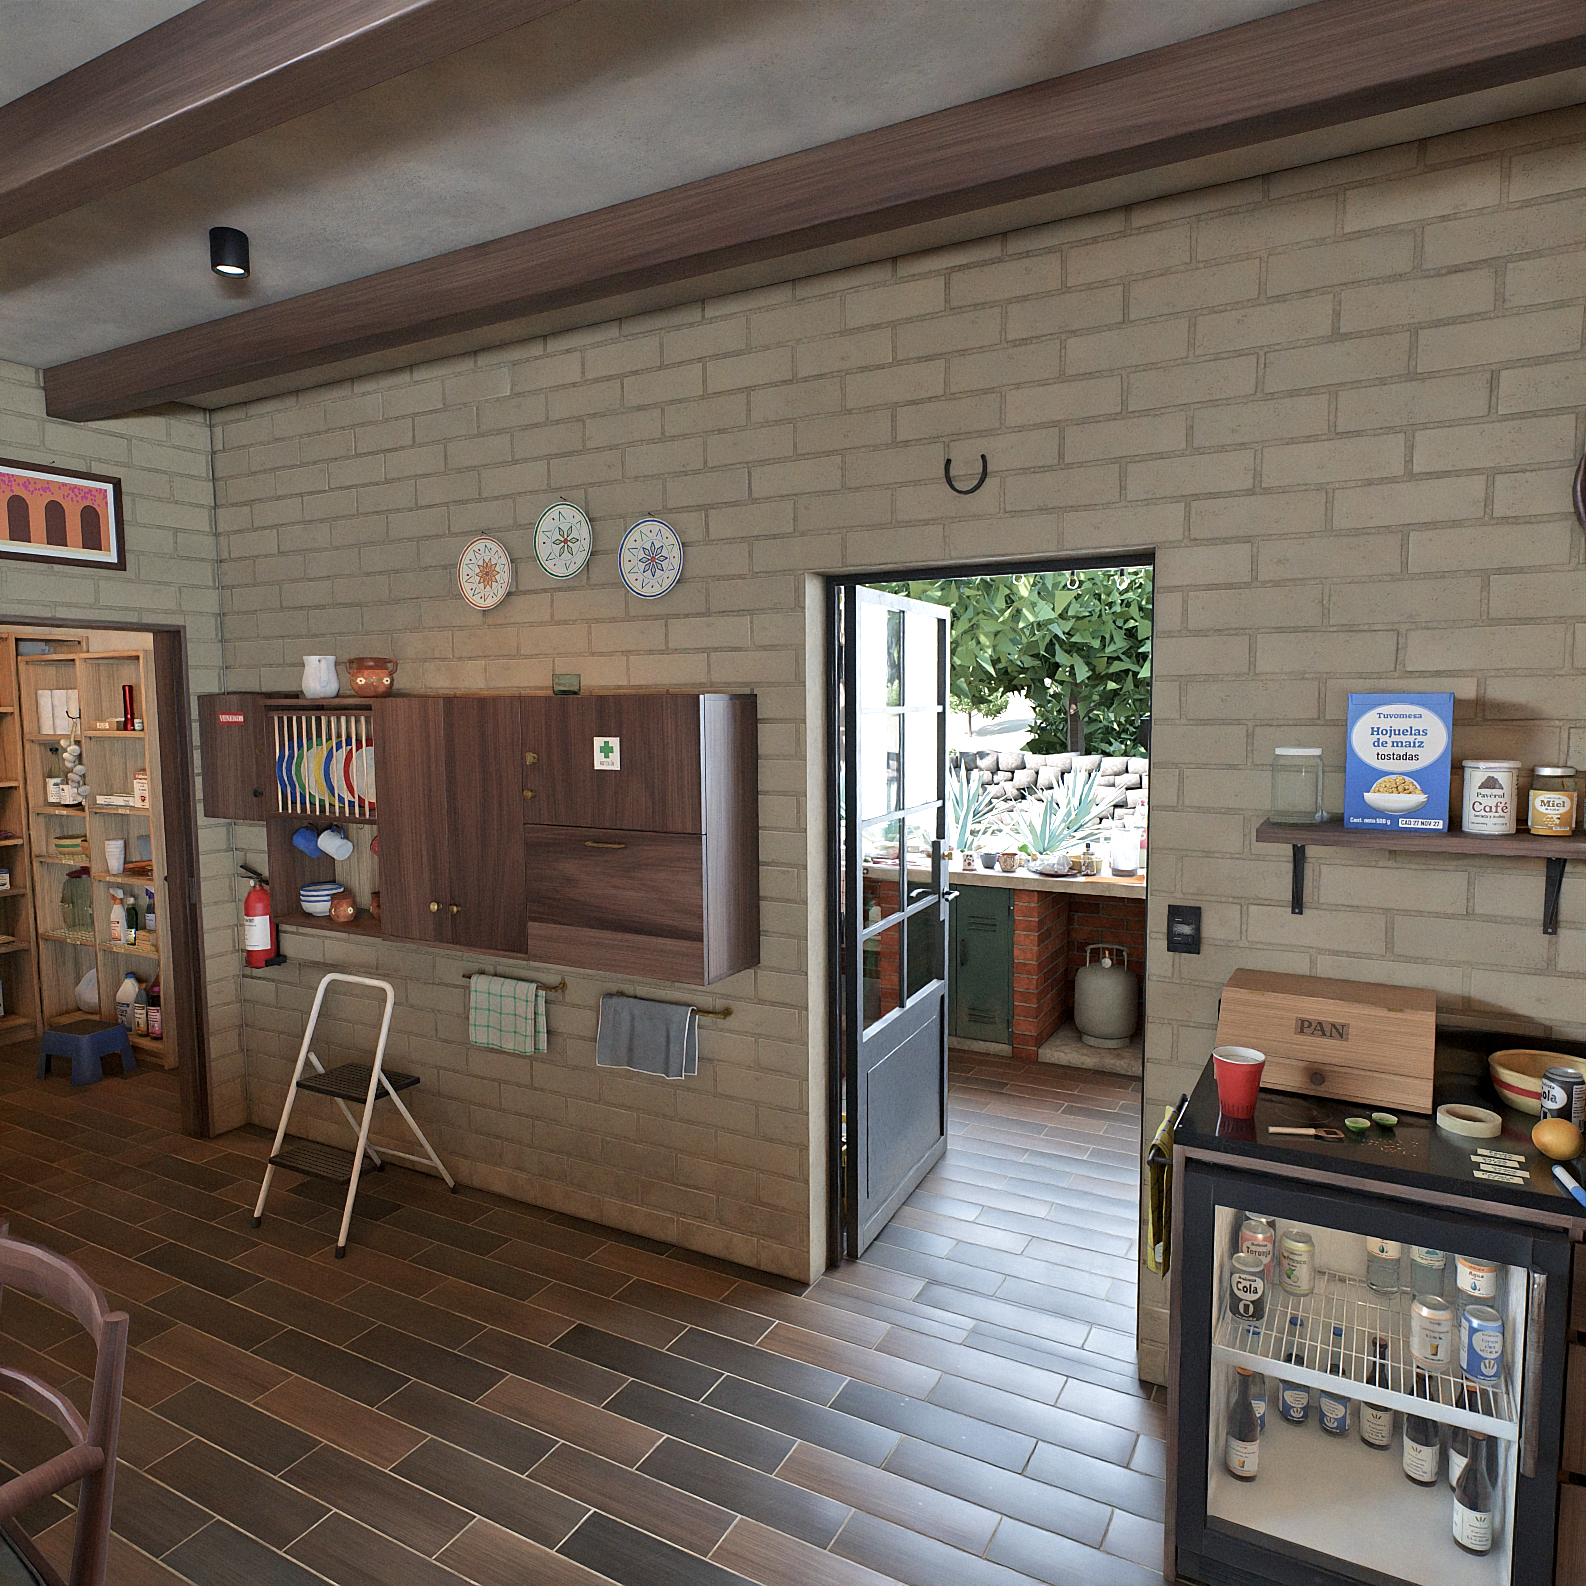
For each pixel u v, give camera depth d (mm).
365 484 3856
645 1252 3415
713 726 2937
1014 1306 3094
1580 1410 1772
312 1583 2139
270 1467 2466
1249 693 2500
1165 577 2567
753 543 3103
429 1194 3831
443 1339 2957
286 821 3888
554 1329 2999
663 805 2964
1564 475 2182
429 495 3704
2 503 3608
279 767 3812
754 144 2255
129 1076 5078
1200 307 2483
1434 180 2246
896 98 2087
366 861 3989
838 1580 2136
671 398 3199
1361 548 2366
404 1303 3136
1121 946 5291
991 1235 3505
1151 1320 2728
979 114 2089
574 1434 2568
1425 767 2207
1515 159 2178
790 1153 3212
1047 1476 2417
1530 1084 2087
